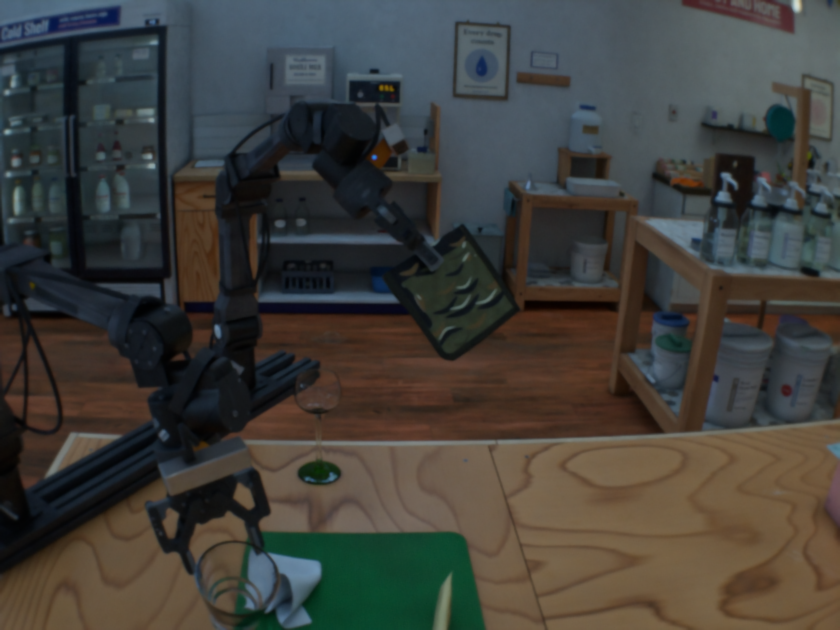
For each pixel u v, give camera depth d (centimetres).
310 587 95.0
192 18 462.5
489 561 106.2
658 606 95.0
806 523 110.4
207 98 483.1
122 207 452.7
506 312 106.3
